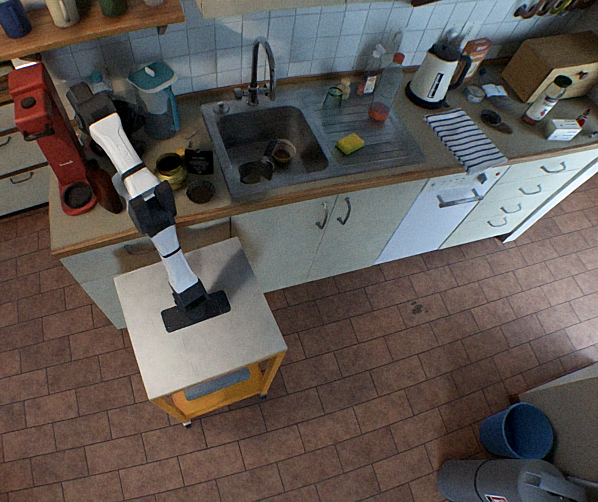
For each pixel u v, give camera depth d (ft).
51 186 4.170
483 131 4.572
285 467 5.730
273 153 4.980
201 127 4.495
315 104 4.696
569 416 4.885
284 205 4.284
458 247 7.260
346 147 4.258
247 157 5.016
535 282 6.960
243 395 5.517
